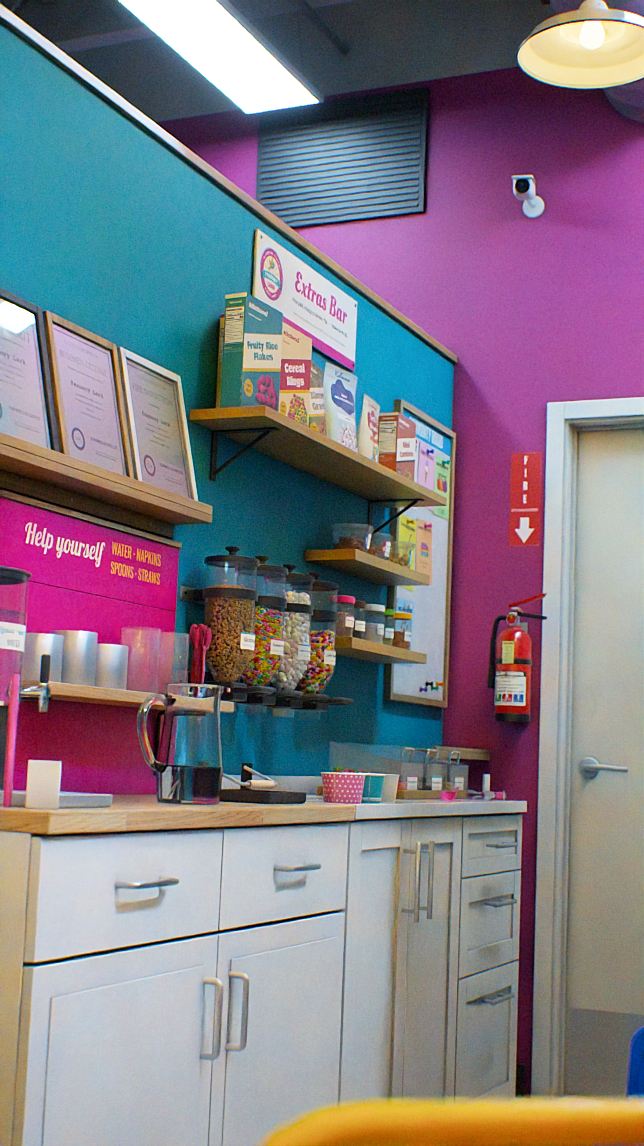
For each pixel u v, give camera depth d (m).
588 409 4.840
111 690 2.799
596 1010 4.674
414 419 4.683
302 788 3.906
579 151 4.977
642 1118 0.742
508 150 5.081
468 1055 3.794
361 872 3.193
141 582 3.192
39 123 2.919
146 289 3.272
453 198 5.141
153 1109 2.379
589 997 4.689
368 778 3.277
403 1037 3.378
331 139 5.347
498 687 4.725
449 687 4.924
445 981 3.649
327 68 5.407
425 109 5.212
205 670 3.487
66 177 3.000
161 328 3.327
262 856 2.739
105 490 2.951
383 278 5.210
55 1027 2.141
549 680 4.779
